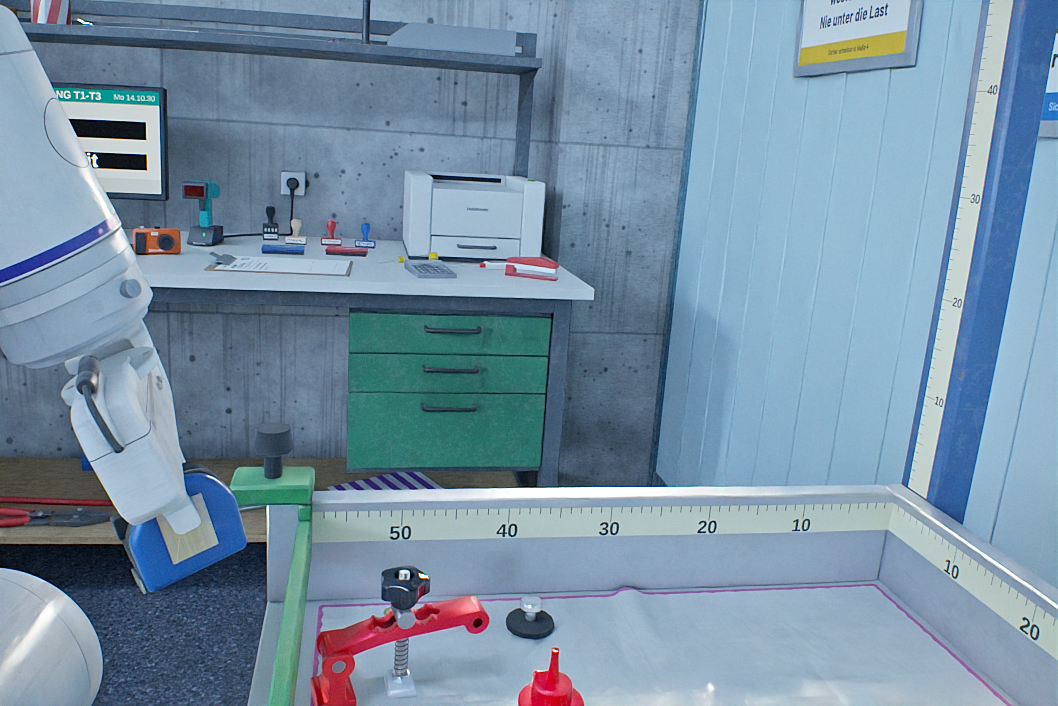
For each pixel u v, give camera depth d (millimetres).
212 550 574
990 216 757
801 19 1980
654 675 689
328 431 2907
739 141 2326
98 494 2344
